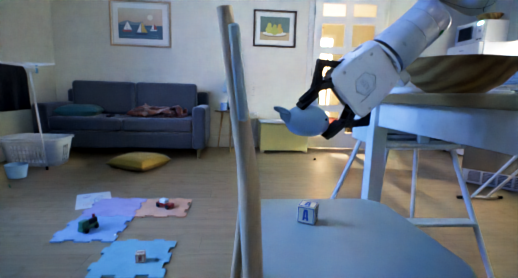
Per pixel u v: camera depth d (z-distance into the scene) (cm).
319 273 47.9
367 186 94.5
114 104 369.9
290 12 397.8
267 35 400.8
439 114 64.3
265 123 416.0
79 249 140.1
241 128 41.2
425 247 57.3
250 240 43.8
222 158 344.9
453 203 216.5
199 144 330.9
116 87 366.8
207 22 394.5
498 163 247.0
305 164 326.4
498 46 365.5
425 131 68.9
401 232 63.4
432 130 66.5
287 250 54.8
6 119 308.9
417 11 50.3
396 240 59.8
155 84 369.7
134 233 157.3
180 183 245.9
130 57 395.4
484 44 364.1
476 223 119.8
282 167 310.0
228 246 146.6
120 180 249.5
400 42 49.7
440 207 207.7
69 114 325.0
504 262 139.1
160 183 244.4
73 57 391.0
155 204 195.9
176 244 147.2
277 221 67.2
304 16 400.9
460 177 123.6
